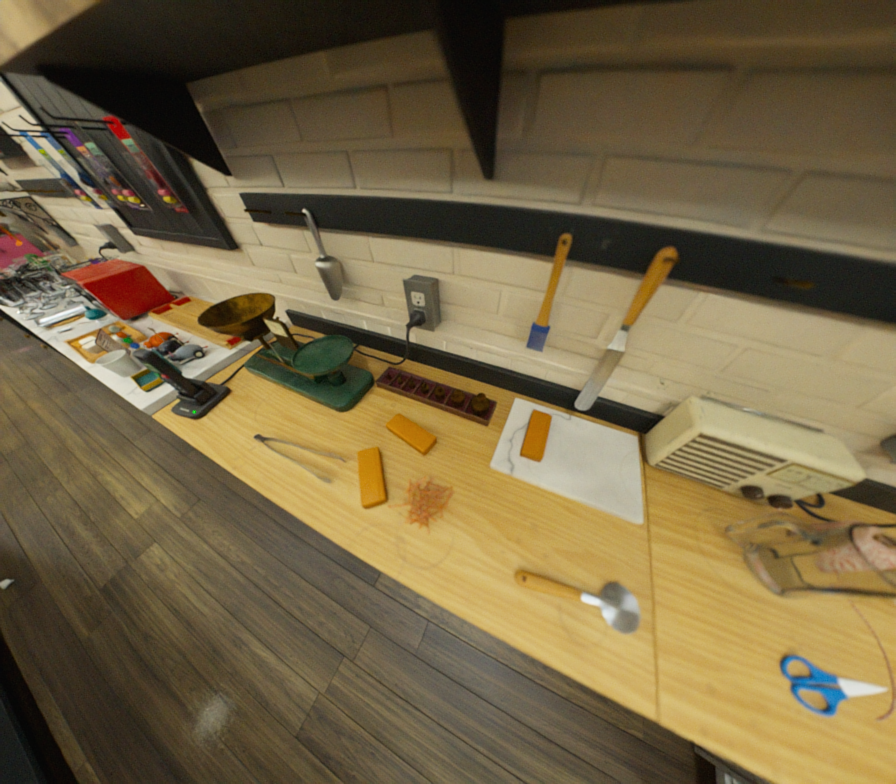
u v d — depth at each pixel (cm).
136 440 152.4
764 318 31.2
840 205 22.0
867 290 23.8
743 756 23.1
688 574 35.0
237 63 31.9
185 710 76.3
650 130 24.2
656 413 49.9
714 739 24.0
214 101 40.2
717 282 29.4
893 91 16.9
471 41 18.9
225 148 46.1
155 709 75.9
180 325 79.0
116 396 180.1
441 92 28.6
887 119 17.8
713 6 17.8
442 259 45.7
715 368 39.0
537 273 40.4
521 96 26.3
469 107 22.0
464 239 39.2
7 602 92.8
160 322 85.5
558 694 82.1
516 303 46.0
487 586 34.4
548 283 38.0
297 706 78.6
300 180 44.8
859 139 19.0
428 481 45.5
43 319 85.8
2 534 110.7
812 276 25.1
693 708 25.7
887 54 16.2
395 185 39.0
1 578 98.4
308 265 61.2
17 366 206.0
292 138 39.7
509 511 41.8
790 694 26.0
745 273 27.5
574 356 48.5
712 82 20.4
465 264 44.5
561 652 29.4
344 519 40.5
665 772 69.1
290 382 59.0
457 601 33.2
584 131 26.3
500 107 27.6
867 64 16.8
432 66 27.4
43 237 143.8
